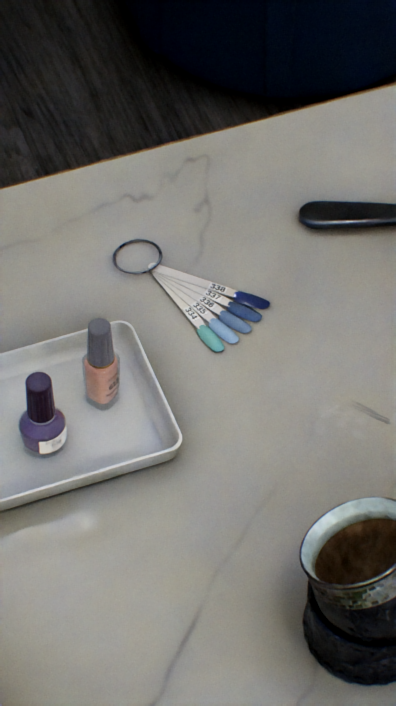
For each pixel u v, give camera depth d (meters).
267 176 1.713
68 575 1.476
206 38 2.786
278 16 2.690
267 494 1.520
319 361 1.596
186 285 1.637
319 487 1.524
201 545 1.492
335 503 1.516
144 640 1.444
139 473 1.530
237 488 1.523
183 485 1.524
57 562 1.482
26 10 2.960
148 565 1.481
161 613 1.457
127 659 1.435
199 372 1.588
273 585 1.472
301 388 1.580
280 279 1.645
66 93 2.860
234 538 1.496
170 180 1.709
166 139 2.808
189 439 1.549
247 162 1.723
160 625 1.451
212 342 1.602
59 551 1.488
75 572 1.477
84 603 1.462
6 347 1.601
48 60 2.899
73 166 2.776
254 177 1.712
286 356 1.598
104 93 2.860
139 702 1.414
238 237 1.672
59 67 2.890
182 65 2.862
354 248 1.666
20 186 1.703
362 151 1.732
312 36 2.741
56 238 1.669
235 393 1.576
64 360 1.588
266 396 1.575
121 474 1.522
